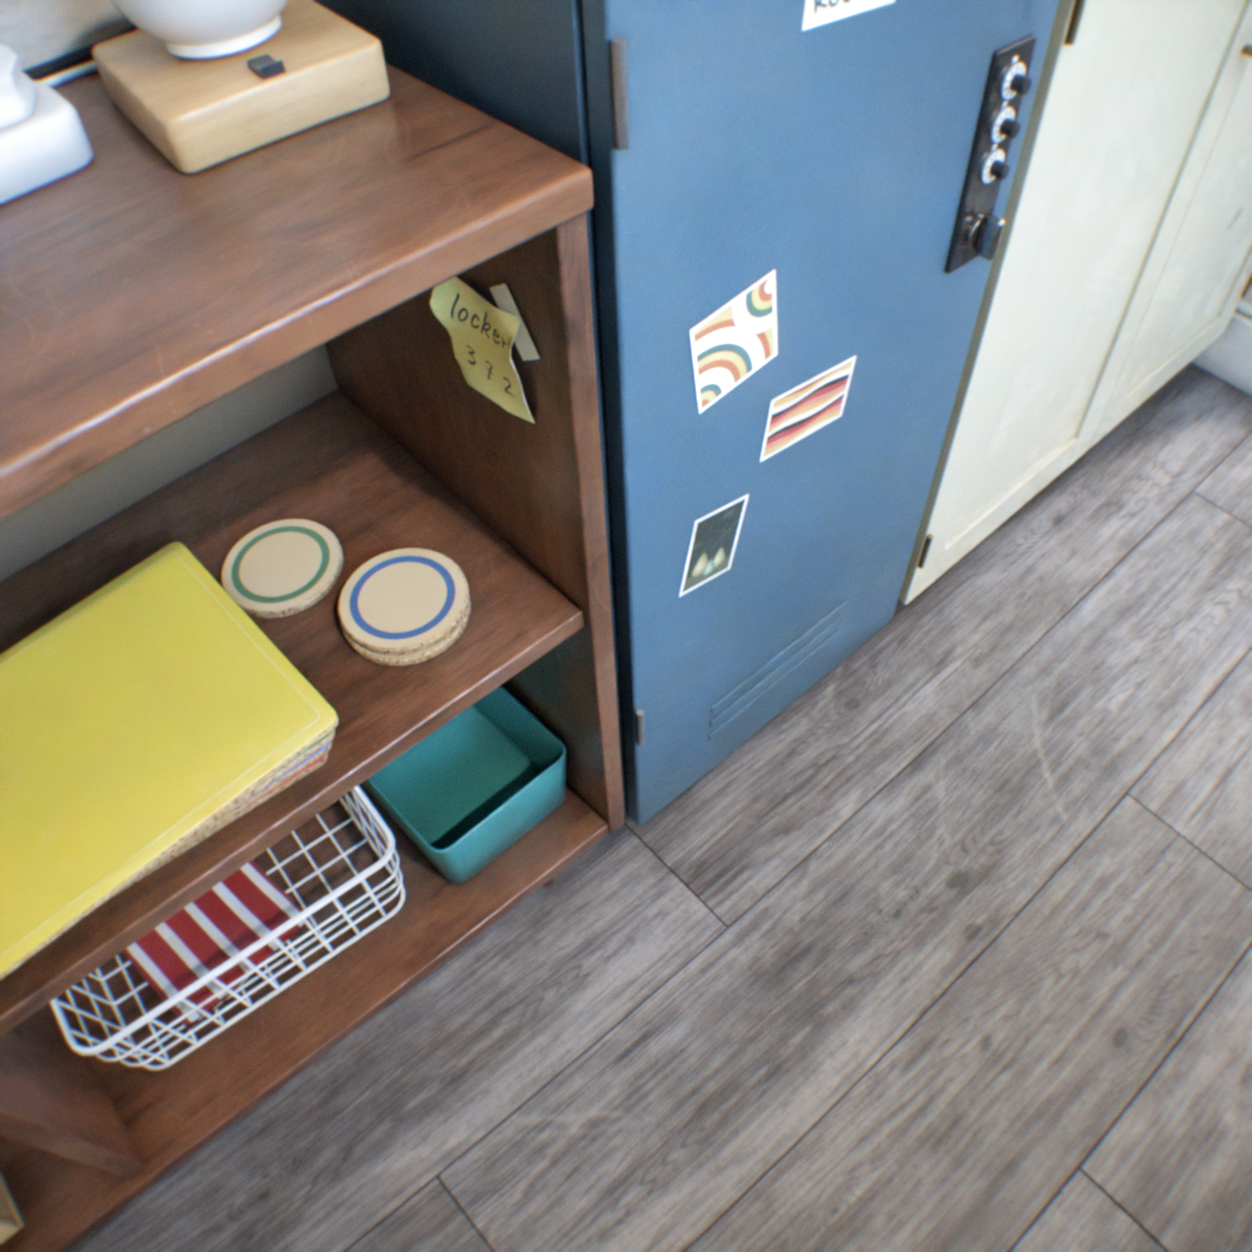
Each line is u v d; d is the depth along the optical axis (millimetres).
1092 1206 843
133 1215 869
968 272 759
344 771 632
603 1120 913
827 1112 909
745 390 651
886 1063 932
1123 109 782
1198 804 1075
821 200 579
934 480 1001
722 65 461
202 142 449
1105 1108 893
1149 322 1151
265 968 882
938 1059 931
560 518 643
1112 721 1144
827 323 667
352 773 632
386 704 661
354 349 769
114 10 580
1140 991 956
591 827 956
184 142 444
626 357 551
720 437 665
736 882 1051
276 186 445
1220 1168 854
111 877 567
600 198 479
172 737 623
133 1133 796
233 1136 912
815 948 1004
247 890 914
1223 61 854
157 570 708
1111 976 968
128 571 709
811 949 1004
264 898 908
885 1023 955
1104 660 1196
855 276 654
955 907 1022
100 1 572
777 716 1171
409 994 993
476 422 662
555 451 594
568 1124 912
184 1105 810
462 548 739
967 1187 860
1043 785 1100
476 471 711
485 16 461
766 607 887
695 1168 884
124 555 751
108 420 358
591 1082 935
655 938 1019
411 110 484
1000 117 638
